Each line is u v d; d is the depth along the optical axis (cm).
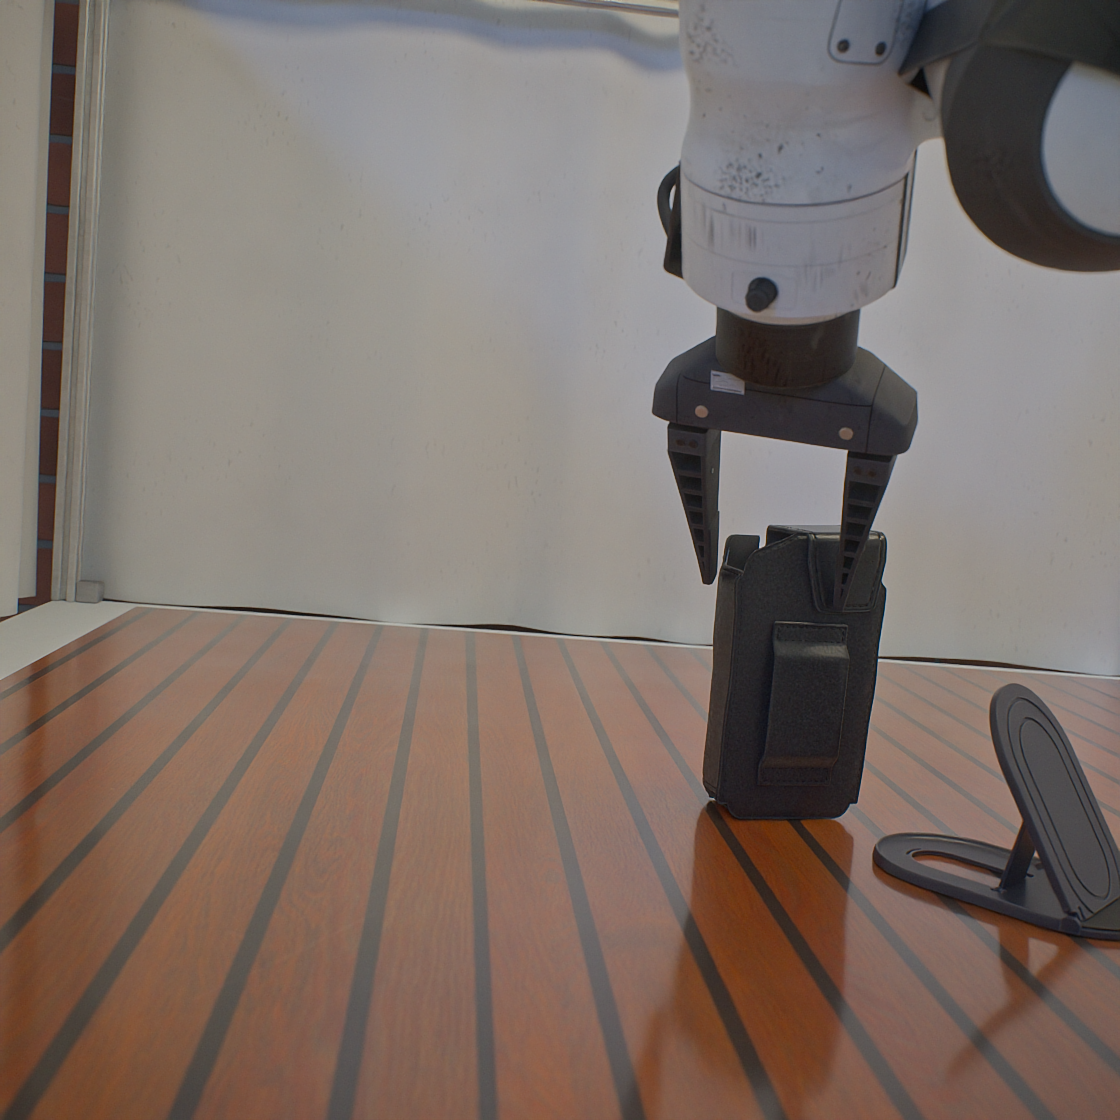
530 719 77.7
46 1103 31.0
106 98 107.2
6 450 96.2
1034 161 33.9
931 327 115.2
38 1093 31.4
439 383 110.4
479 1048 35.7
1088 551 118.0
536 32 109.1
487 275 111.1
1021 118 33.6
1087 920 49.4
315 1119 31.3
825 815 61.7
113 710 70.6
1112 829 64.6
